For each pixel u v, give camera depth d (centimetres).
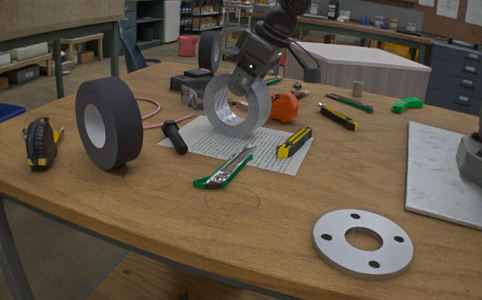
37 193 46.9
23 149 59.0
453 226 46.1
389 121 86.8
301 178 56.8
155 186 51.6
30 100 336.1
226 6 516.6
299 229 44.6
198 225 44.0
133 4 549.5
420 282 36.0
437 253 40.6
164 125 66.4
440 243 42.5
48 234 156.4
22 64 376.3
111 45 233.9
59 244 151.3
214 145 65.8
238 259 38.9
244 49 59.1
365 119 86.4
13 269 70.2
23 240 149.8
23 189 47.5
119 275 109.4
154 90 96.3
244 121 67.1
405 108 97.4
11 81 391.6
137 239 42.0
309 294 36.4
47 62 418.9
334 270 37.9
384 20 320.9
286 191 52.9
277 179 56.0
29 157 50.6
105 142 51.3
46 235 155.6
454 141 75.0
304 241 42.4
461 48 269.4
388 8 315.0
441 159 65.0
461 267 38.1
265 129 74.8
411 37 266.9
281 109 78.5
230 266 38.5
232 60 563.4
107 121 49.1
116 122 47.9
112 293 102.0
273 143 68.4
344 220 45.1
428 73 217.9
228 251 40.0
